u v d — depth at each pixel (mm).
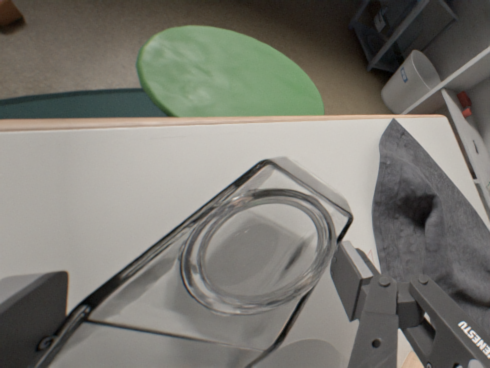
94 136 101
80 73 357
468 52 995
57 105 327
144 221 106
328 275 175
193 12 521
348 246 99
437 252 257
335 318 169
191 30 298
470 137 922
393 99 1037
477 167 877
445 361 63
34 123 90
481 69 822
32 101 310
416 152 336
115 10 412
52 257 84
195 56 293
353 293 80
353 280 81
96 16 389
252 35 629
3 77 299
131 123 113
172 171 120
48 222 86
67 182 92
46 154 90
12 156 83
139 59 248
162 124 122
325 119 220
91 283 90
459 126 853
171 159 121
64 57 347
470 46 980
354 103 905
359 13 960
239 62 339
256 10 663
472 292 314
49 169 89
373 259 216
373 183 248
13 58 309
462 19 961
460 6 948
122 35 410
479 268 372
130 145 110
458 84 886
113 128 107
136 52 420
